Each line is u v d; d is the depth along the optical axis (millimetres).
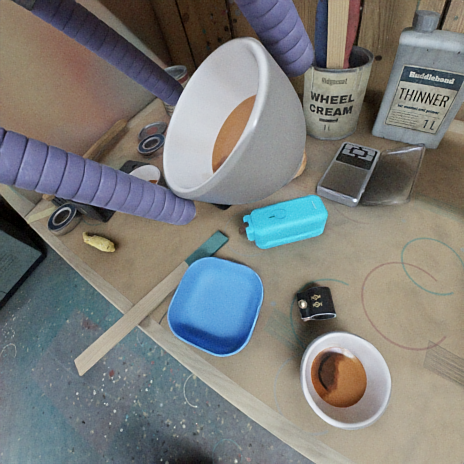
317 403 171
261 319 262
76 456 861
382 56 385
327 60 299
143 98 631
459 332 207
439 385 188
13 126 405
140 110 639
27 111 416
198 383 953
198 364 249
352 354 199
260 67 71
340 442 184
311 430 194
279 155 84
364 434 183
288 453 754
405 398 190
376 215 303
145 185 95
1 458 886
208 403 902
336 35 262
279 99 74
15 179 62
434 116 306
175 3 507
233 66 101
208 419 869
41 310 1330
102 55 112
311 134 418
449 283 235
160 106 627
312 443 188
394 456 167
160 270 327
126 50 115
